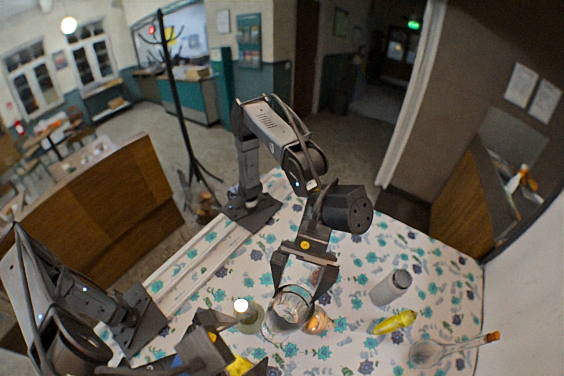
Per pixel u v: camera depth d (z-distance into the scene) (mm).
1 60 1304
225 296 558
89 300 273
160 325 448
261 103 432
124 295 496
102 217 998
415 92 1405
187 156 2611
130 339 392
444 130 1383
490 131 1088
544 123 689
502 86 850
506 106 897
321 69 3101
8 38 1180
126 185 1088
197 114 3152
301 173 320
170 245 1598
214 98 3012
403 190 1979
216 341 139
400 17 4910
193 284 561
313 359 421
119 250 1252
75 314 125
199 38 5364
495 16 606
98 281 1131
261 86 2372
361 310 517
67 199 766
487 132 1112
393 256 648
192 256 656
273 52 1998
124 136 3217
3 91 1591
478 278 523
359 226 274
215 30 2203
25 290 91
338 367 399
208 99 2925
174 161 2530
